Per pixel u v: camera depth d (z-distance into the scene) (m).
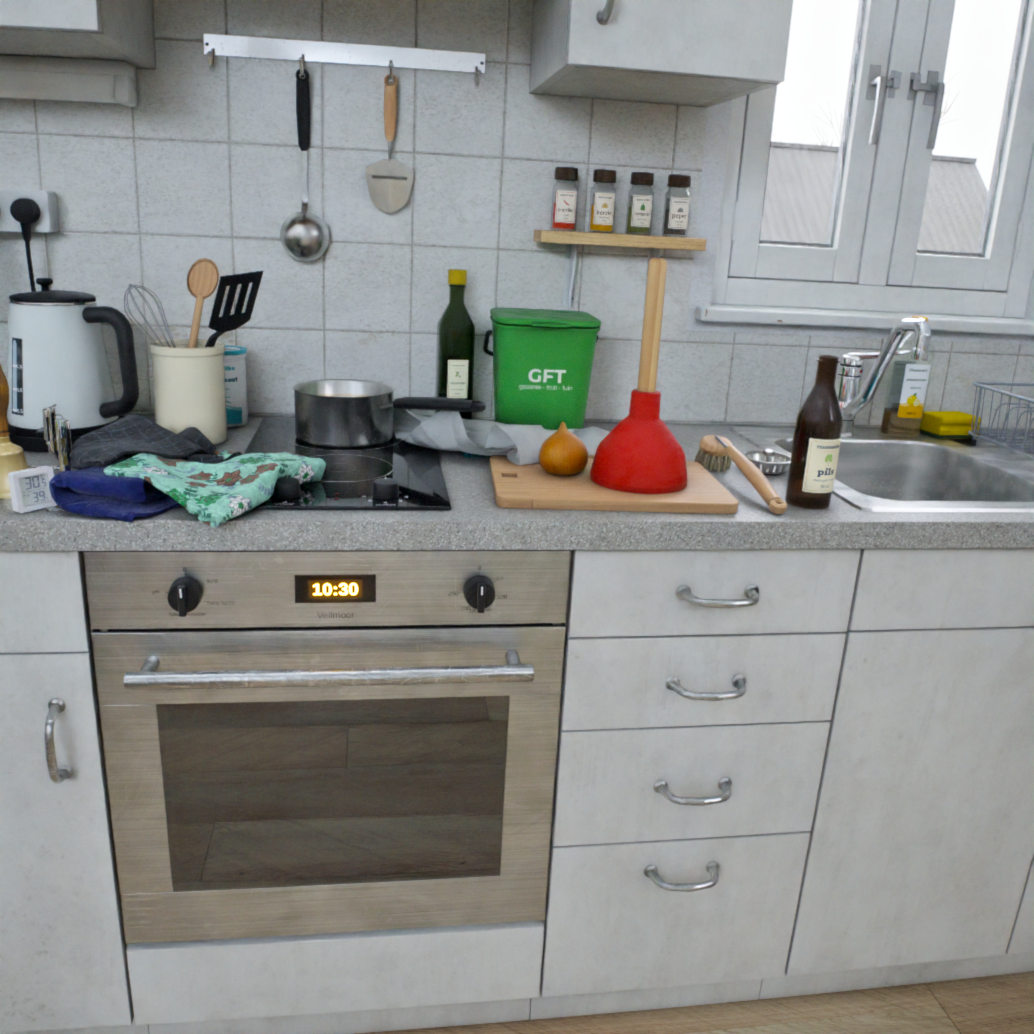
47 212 1.446
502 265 1.619
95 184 1.483
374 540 1.119
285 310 1.588
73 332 1.322
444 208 1.575
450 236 1.591
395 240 1.580
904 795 1.388
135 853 1.228
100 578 1.106
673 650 1.250
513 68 1.523
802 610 1.261
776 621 1.260
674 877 1.371
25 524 1.051
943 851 1.435
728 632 1.254
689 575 1.219
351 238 1.568
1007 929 1.511
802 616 1.264
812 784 1.355
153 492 1.116
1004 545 1.254
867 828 1.397
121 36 1.244
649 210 1.570
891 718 1.340
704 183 1.634
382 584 1.162
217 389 1.400
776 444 1.633
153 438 1.236
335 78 1.488
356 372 1.639
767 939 1.437
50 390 1.320
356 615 1.169
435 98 1.519
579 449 1.274
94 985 1.281
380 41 1.481
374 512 1.143
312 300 1.590
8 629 1.107
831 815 1.379
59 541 1.063
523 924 1.366
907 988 1.609
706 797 1.285
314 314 1.598
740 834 1.364
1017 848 1.457
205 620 1.142
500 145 1.557
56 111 1.442
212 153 1.495
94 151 1.468
